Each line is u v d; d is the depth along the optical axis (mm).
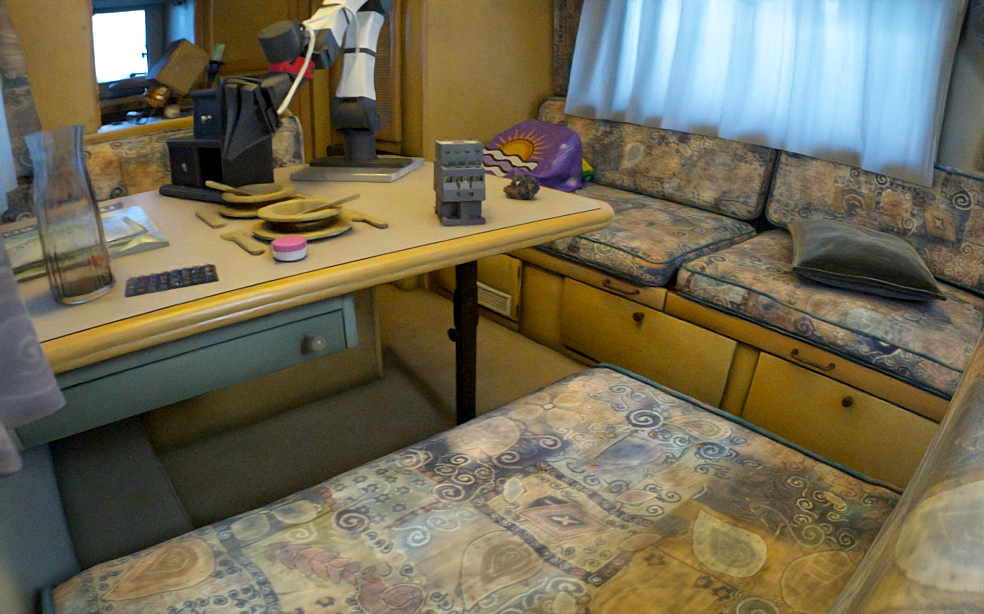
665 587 513
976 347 389
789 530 574
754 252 1454
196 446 1331
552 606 497
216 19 2286
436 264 713
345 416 1497
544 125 2029
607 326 1641
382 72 2077
